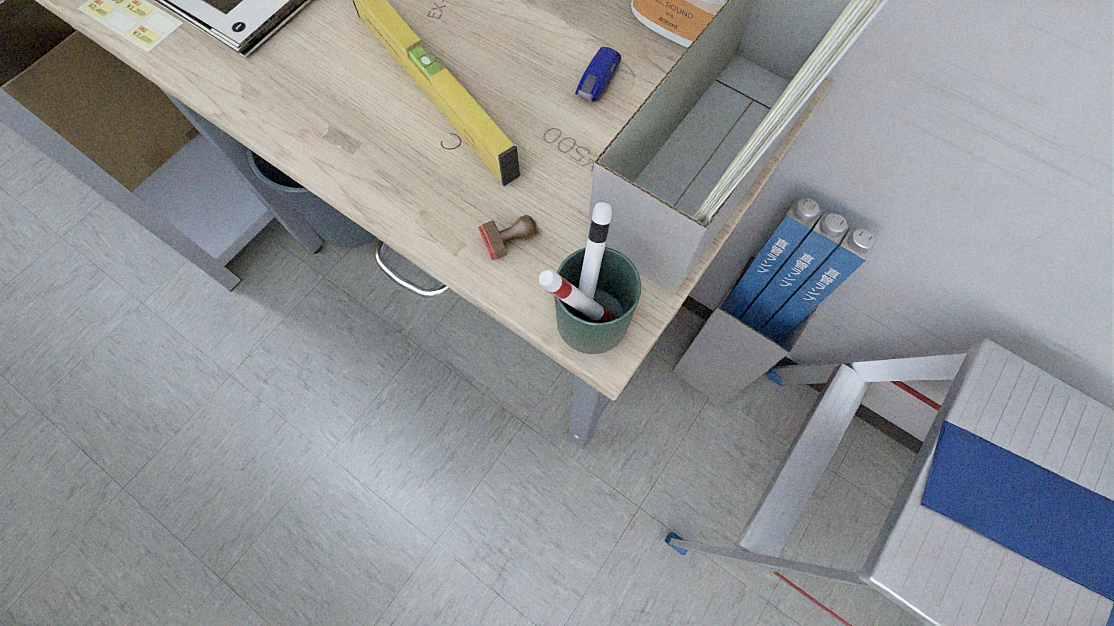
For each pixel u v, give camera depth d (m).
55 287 1.382
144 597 1.142
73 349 1.326
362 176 0.608
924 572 0.644
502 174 0.582
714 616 1.128
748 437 1.252
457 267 0.570
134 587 1.148
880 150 0.702
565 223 0.587
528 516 1.195
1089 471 0.683
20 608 1.135
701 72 0.579
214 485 1.218
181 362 1.314
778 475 0.954
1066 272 0.680
